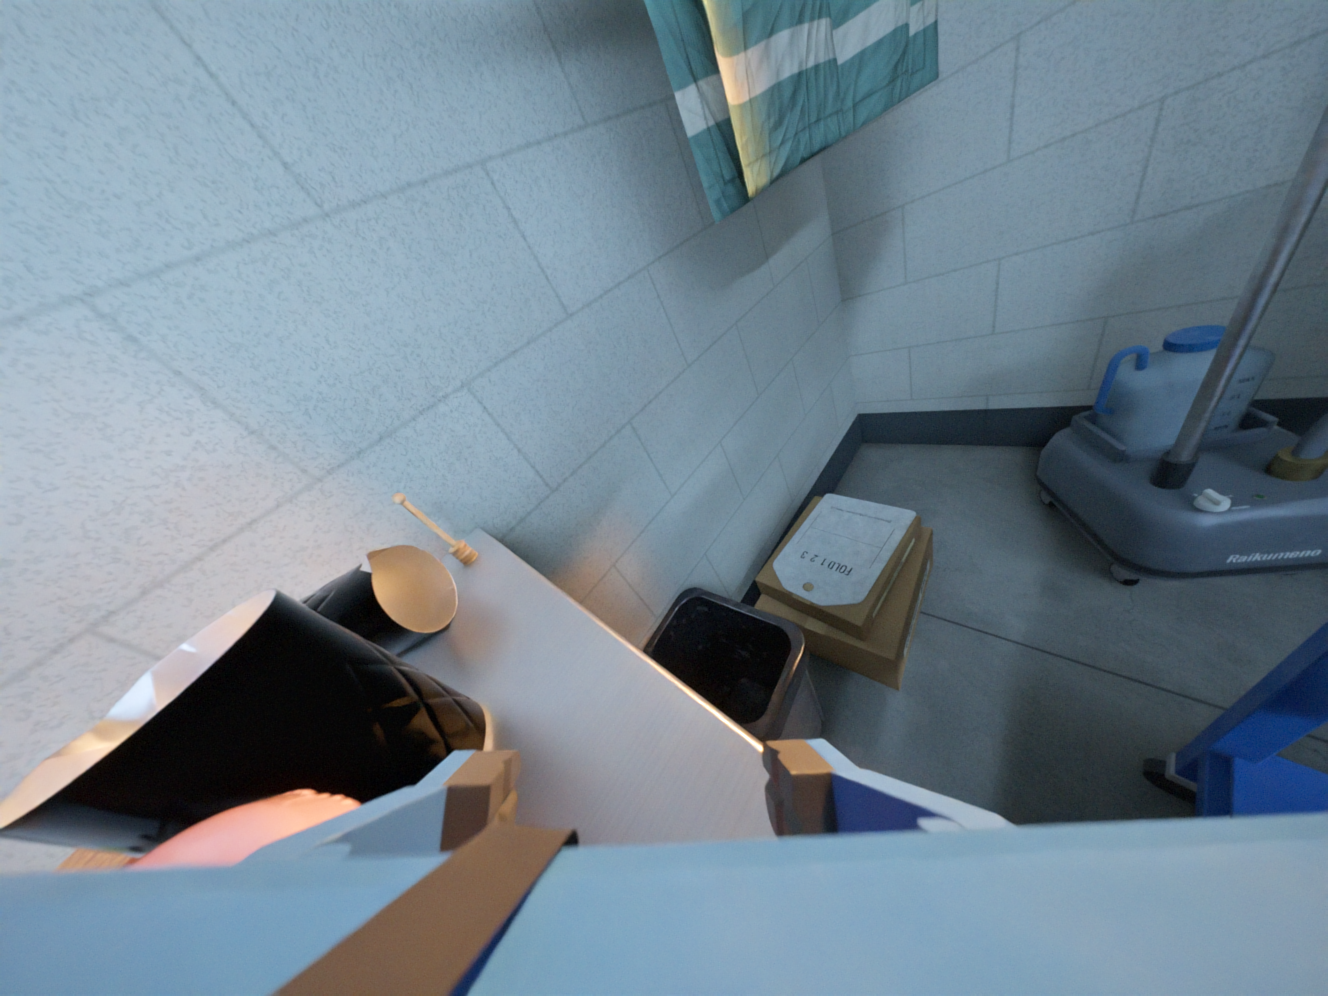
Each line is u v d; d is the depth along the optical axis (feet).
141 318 0.989
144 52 0.935
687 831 0.452
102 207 0.927
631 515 2.295
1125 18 1.991
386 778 0.528
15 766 0.959
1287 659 1.192
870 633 2.603
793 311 3.249
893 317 3.671
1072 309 2.863
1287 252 1.439
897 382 4.087
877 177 3.039
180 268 1.020
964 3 2.256
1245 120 1.978
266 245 1.120
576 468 1.976
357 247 1.260
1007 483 3.517
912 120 2.709
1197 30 1.900
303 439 1.238
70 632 0.985
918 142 2.765
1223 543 1.973
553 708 0.684
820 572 2.894
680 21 0.933
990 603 2.837
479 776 0.223
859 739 2.587
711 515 2.864
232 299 1.091
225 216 1.060
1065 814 1.951
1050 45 2.176
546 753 0.621
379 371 1.349
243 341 1.117
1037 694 2.341
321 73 1.146
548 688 0.726
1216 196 2.177
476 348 1.558
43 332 0.898
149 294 0.992
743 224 2.618
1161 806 1.836
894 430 4.506
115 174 0.933
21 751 0.961
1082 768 2.038
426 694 0.633
